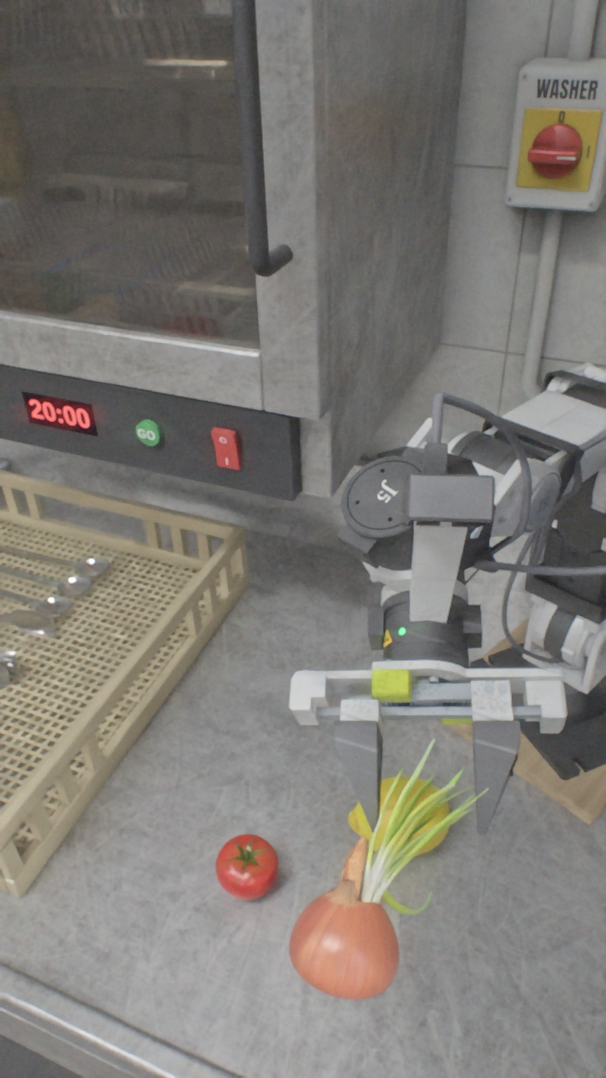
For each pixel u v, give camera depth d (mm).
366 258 659
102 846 804
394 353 797
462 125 828
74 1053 671
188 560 1128
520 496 510
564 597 778
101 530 1234
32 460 1331
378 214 663
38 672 987
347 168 579
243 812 831
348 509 476
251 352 631
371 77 584
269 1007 679
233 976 700
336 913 424
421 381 1014
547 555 772
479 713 465
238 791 851
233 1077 613
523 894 752
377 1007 677
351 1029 664
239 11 447
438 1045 652
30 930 738
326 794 845
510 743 451
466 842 796
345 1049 652
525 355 916
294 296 586
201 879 773
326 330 610
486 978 693
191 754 891
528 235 864
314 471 702
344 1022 668
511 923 730
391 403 828
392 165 669
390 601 515
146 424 718
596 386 613
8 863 732
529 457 533
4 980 674
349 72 545
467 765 869
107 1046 632
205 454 719
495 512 494
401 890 758
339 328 636
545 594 793
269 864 740
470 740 891
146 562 1145
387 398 809
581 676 846
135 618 1052
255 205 509
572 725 876
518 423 586
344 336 651
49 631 1026
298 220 552
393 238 714
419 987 689
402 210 721
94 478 1297
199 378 663
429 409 1032
